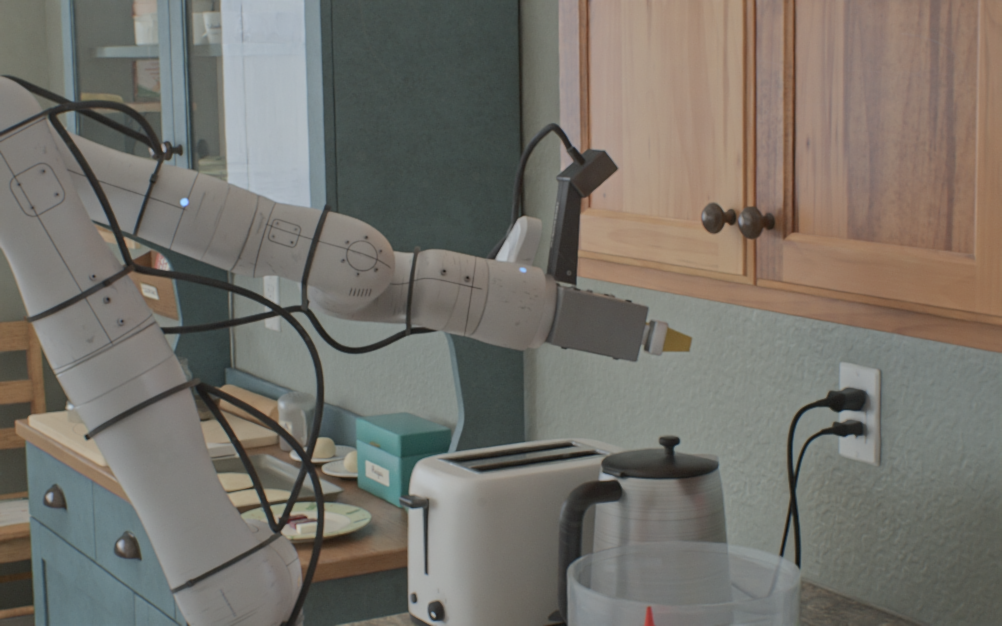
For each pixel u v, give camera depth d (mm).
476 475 2072
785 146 1767
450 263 1615
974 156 1561
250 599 1515
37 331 1512
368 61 2676
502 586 2068
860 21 1670
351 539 2800
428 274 1606
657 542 1940
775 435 2347
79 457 3406
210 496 1513
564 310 1633
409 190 2731
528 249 1670
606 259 2061
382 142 2701
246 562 1515
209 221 1547
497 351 2834
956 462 2068
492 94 2781
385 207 2715
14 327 4865
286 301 3663
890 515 2171
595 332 1643
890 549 2176
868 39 1663
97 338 1494
